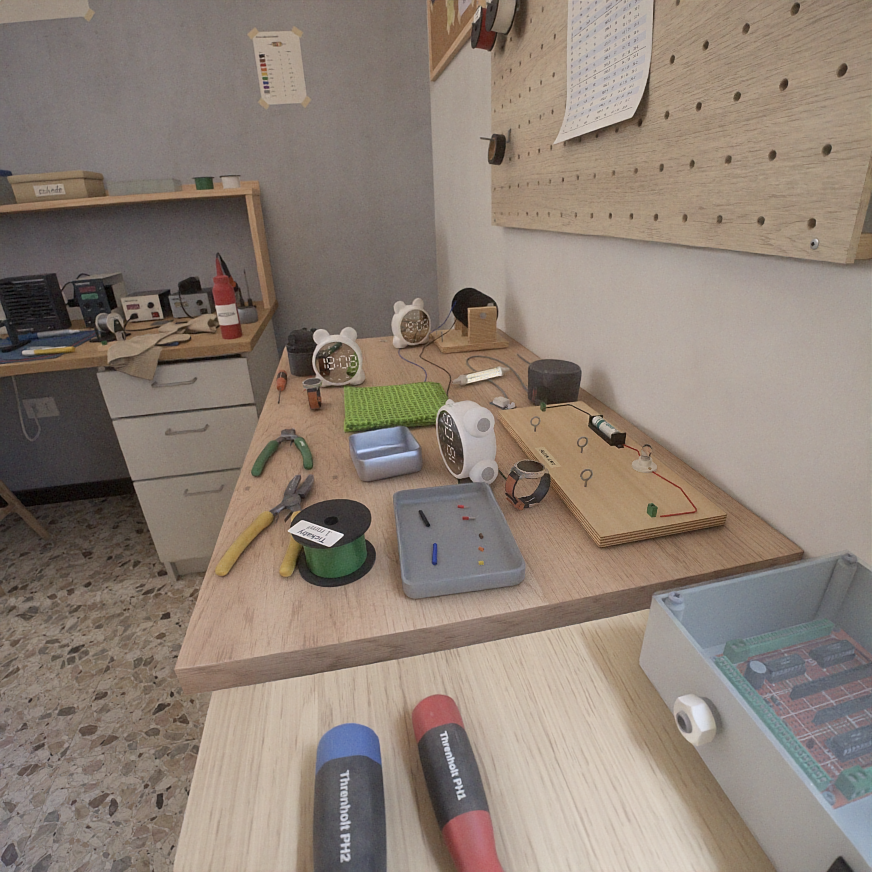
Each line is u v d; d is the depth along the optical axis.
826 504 0.391
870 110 0.293
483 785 0.235
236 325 1.255
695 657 0.239
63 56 1.414
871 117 0.293
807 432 0.402
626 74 0.539
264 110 1.587
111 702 1.124
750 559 0.406
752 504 0.472
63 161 1.525
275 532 0.469
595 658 0.302
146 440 1.299
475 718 0.269
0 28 1.350
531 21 0.765
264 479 0.564
